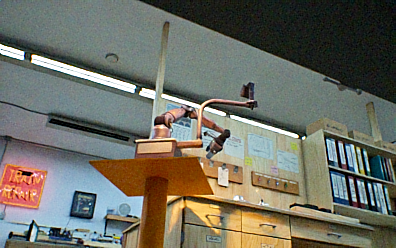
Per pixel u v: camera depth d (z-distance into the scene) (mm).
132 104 4813
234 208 2197
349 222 2571
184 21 3464
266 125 5101
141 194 2039
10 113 5128
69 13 3420
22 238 5403
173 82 4345
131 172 1745
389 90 1054
